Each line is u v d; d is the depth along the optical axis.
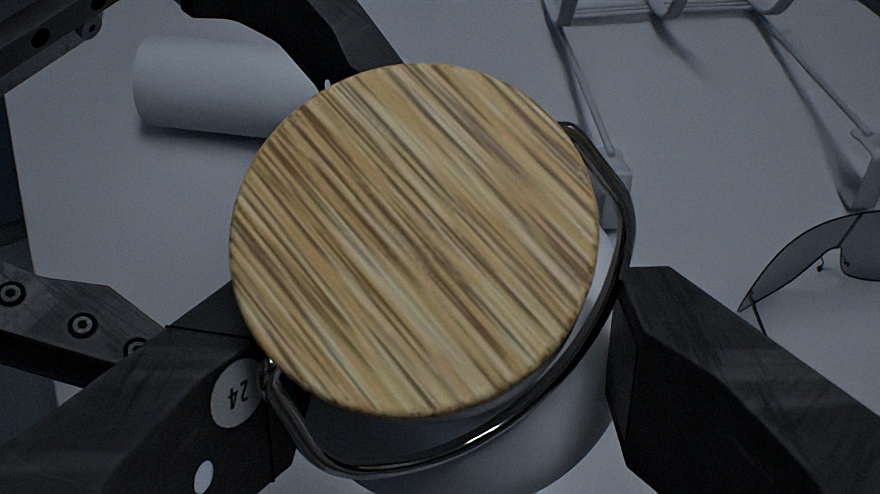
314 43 0.213
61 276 0.521
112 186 0.570
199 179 0.574
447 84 0.097
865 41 0.665
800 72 0.640
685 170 0.573
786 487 0.083
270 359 0.090
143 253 0.532
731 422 0.092
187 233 0.542
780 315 0.495
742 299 0.503
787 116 0.608
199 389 0.096
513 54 0.658
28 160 0.588
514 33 0.675
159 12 0.701
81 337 0.144
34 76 0.649
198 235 0.541
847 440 0.083
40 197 0.565
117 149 0.594
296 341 0.089
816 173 0.570
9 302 0.143
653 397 0.106
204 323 0.108
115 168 0.582
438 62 0.652
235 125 0.563
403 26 0.683
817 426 0.085
